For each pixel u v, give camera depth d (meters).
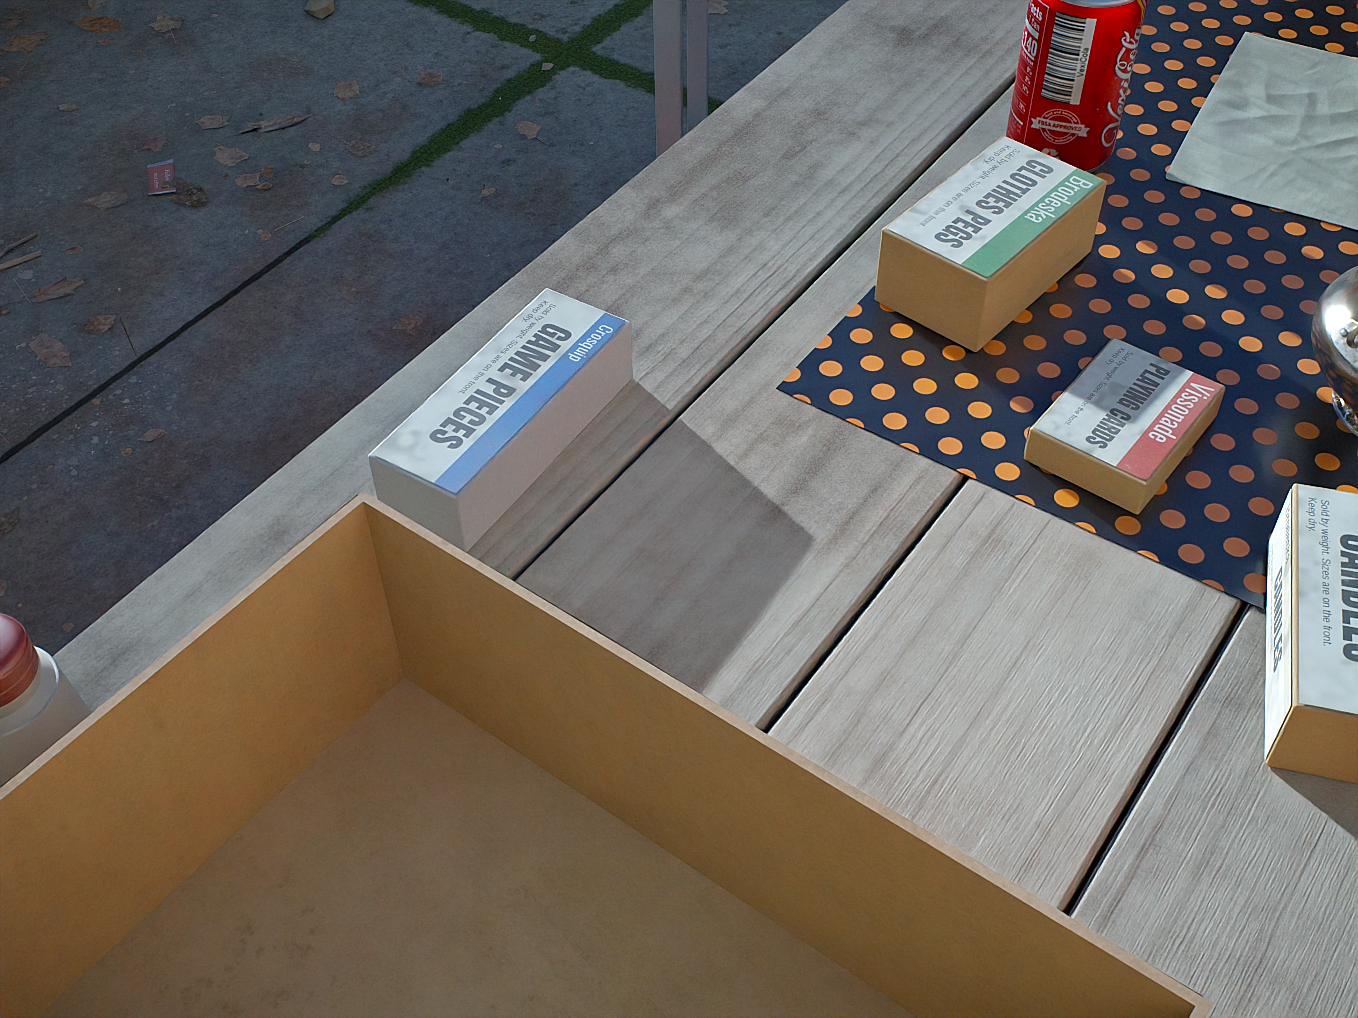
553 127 2.424
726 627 0.719
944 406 0.817
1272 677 0.678
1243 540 0.751
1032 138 0.942
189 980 0.598
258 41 2.610
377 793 0.655
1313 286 0.881
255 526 0.766
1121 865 0.632
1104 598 0.728
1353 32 1.068
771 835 0.569
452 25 2.638
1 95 2.506
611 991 0.593
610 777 0.625
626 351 0.816
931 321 0.854
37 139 2.419
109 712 0.544
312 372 2.040
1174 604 0.725
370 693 0.680
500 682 0.635
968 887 0.505
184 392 2.016
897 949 0.562
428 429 0.753
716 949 0.605
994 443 0.798
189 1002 0.592
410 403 0.825
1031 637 0.713
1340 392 0.770
